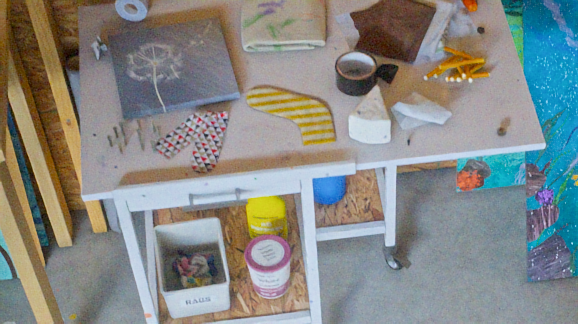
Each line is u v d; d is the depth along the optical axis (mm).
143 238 3441
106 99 2667
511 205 3525
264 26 2764
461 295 3340
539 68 3089
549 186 3239
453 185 3566
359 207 3288
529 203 3253
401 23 2777
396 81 2707
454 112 2655
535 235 3298
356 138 2597
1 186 2557
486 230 3471
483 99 2679
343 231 3235
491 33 2799
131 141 2597
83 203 3472
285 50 2760
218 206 2612
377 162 2571
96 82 2697
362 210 3282
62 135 3243
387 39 2759
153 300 3098
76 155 3187
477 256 3417
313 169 2539
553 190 3246
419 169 3584
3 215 2629
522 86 2703
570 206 3274
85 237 3441
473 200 3534
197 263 3114
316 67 2730
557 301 3332
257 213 3115
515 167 3512
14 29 2933
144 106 2631
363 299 3329
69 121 3083
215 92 2657
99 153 2577
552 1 3017
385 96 2681
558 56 3082
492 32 2801
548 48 3069
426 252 3424
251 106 2654
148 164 2560
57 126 3214
